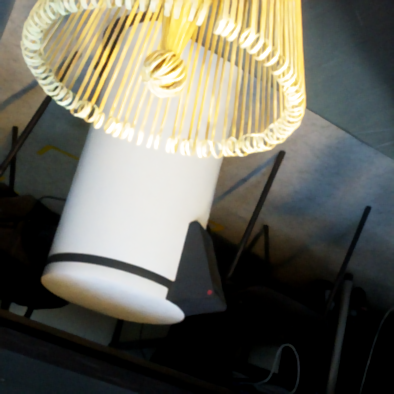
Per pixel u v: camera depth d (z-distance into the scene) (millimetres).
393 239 2868
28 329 1510
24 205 2089
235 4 121
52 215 2180
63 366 1468
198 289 1683
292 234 3064
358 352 3840
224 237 3283
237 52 324
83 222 1712
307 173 2529
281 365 3699
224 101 1903
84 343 1568
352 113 347
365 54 304
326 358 3465
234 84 1950
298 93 132
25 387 1962
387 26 285
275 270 3529
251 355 3963
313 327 2524
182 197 1757
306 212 2828
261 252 3348
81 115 159
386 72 312
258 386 3284
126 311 1811
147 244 1684
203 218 1825
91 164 1788
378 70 312
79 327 3476
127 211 1698
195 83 1844
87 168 1792
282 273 3545
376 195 2558
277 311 2460
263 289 2346
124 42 1937
